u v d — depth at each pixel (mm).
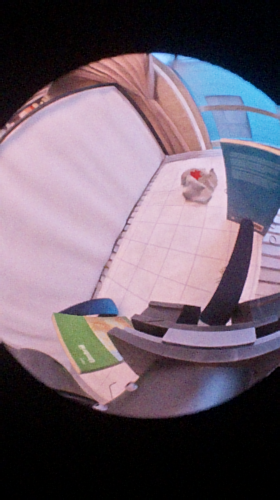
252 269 172
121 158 387
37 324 163
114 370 167
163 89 262
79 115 184
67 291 287
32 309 169
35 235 201
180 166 479
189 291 228
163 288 262
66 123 166
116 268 369
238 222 228
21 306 135
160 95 316
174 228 331
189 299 218
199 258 253
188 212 332
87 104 173
